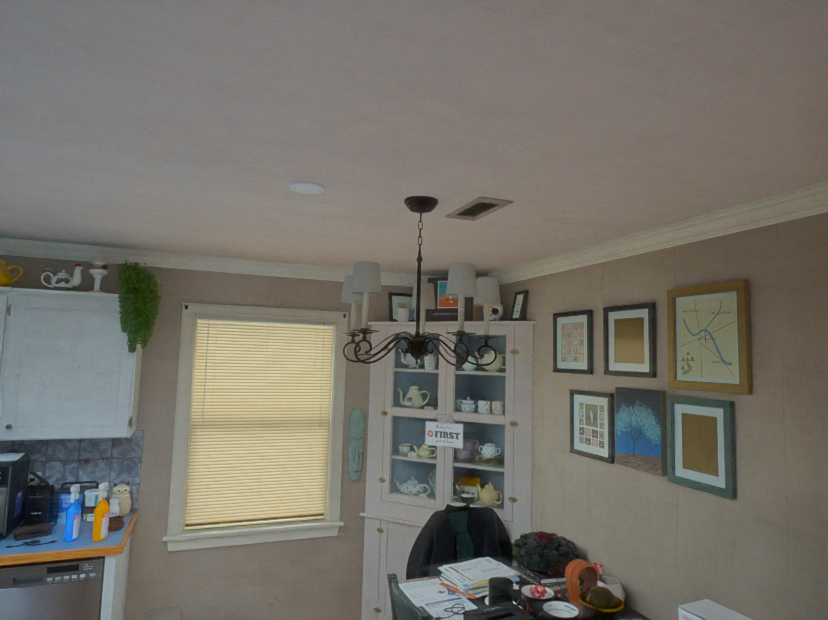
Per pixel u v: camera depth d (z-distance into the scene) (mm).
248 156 1655
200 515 3336
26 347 2787
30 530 2644
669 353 2292
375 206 2168
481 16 947
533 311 3312
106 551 2568
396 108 1307
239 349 3494
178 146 1591
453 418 3458
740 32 971
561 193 1932
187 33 1023
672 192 1885
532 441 3239
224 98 1281
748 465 1963
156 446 3262
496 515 3178
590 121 1348
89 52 1098
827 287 1749
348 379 3725
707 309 2148
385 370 3728
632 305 2506
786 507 1829
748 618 1895
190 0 926
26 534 2638
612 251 2671
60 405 2822
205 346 3418
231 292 3485
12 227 2743
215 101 1298
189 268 3399
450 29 987
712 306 2128
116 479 3164
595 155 1568
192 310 3375
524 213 2209
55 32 1032
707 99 1219
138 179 1910
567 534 2886
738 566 1976
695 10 915
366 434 3743
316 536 3552
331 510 3599
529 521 3199
